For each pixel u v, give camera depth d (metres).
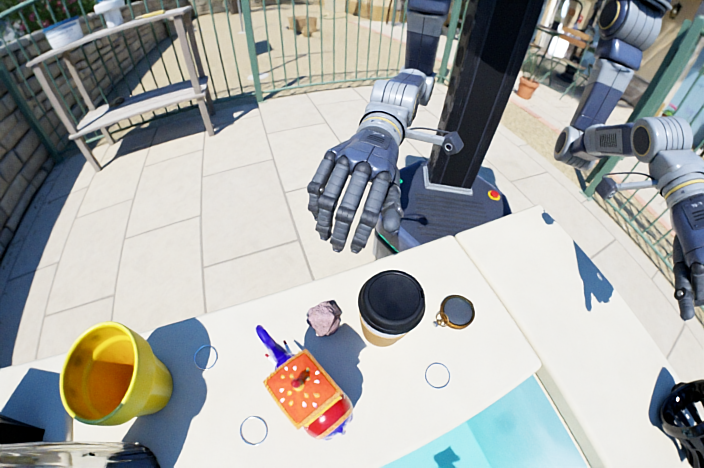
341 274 0.372
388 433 0.247
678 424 0.213
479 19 0.488
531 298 0.358
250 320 0.320
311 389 0.154
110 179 1.263
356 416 0.257
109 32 0.835
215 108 1.825
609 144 0.344
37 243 0.929
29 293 0.758
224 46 3.319
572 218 1.245
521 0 0.432
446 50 2.097
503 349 0.309
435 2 0.371
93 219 1.059
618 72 0.355
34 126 1.114
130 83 2.449
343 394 0.212
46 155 1.281
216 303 0.856
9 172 0.933
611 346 0.304
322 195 0.247
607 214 1.302
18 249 0.890
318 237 1.067
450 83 0.696
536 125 1.982
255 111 1.775
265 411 0.253
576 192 1.403
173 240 1.013
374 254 0.972
